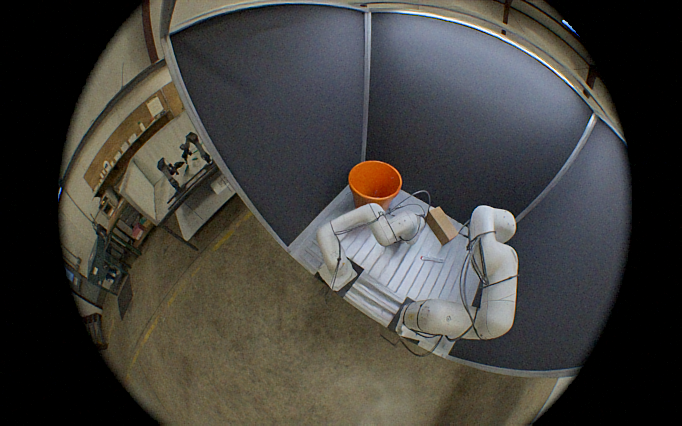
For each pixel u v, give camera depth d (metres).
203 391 0.618
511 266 0.218
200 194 1.976
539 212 0.440
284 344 1.173
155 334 0.852
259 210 0.610
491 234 0.265
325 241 0.582
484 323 0.194
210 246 1.746
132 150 1.233
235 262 1.642
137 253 1.535
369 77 0.686
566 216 0.250
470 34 0.282
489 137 0.522
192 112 0.244
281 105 0.456
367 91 0.740
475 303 0.632
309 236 0.954
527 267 0.394
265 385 0.881
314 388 0.916
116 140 0.830
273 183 0.607
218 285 1.466
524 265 0.420
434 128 0.682
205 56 0.193
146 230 1.669
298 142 0.607
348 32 0.444
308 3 0.251
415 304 0.382
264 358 1.064
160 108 1.416
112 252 1.079
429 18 0.322
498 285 0.214
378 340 1.199
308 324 1.301
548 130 0.289
